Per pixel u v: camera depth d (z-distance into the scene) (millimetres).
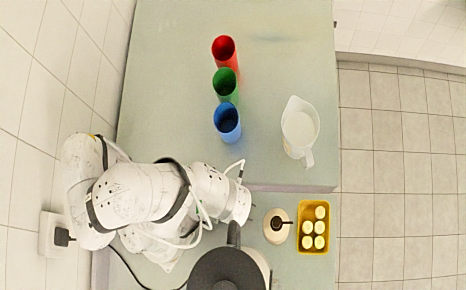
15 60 581
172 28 1114
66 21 759
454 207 1686
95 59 925
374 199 1776
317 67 1019
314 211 936
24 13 592
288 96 1013
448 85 1828
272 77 1031
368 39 1719
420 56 1762
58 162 763
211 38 1085
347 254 1742
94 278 894
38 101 673
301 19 1057
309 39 1040
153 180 534
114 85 1060
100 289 919
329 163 959
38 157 681
